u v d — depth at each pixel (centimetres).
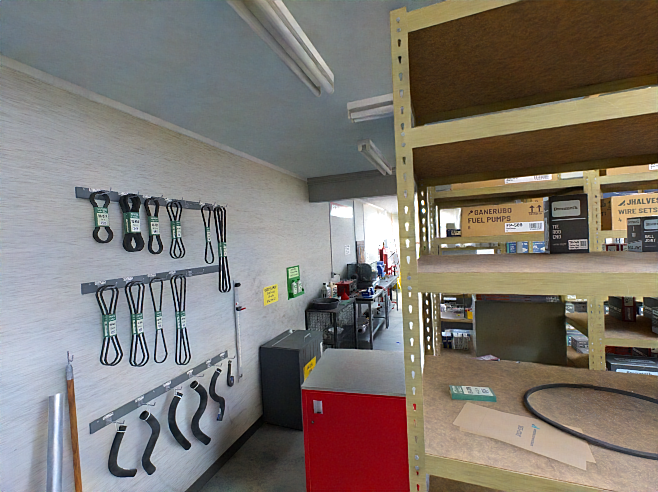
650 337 174.9
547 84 102.8
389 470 193.1
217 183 263.7
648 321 203.8
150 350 198.7
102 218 167.3
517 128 61.1
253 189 313.5
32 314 143.0
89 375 164.6
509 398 91.1
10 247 136.6
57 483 129.2
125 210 180.1
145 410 185.3
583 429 75.5
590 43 80.9
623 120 66.7
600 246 177.4
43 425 145.2
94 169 170.9
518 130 61.1
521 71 93.6
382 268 734.3
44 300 147.4
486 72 93.2
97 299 165.0
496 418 81.0
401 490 191.6
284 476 242.0
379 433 194.0
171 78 160.6
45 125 150.4
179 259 223.1
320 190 434.3
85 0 107.9
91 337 166.2
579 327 203.1
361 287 571.3
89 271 166.5
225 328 266.3
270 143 274.1
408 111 68.5
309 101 194.6
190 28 124.3
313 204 456.6
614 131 74.2
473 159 96.0
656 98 53.5
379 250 790.6
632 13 70.2
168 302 212.9
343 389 198.8
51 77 152.0
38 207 146.6
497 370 109.7
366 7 117.3
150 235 195.2
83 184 165.3
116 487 175.5
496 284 63.3
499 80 98.5
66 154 158.4
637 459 65.1
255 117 215.6
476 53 83.1
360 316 651.8
